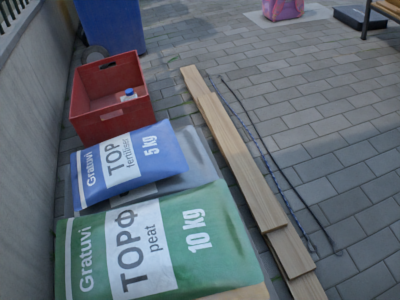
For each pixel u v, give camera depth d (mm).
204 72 1729
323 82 1529
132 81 1666
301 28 2057
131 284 585
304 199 1032
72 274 621
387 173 1052
